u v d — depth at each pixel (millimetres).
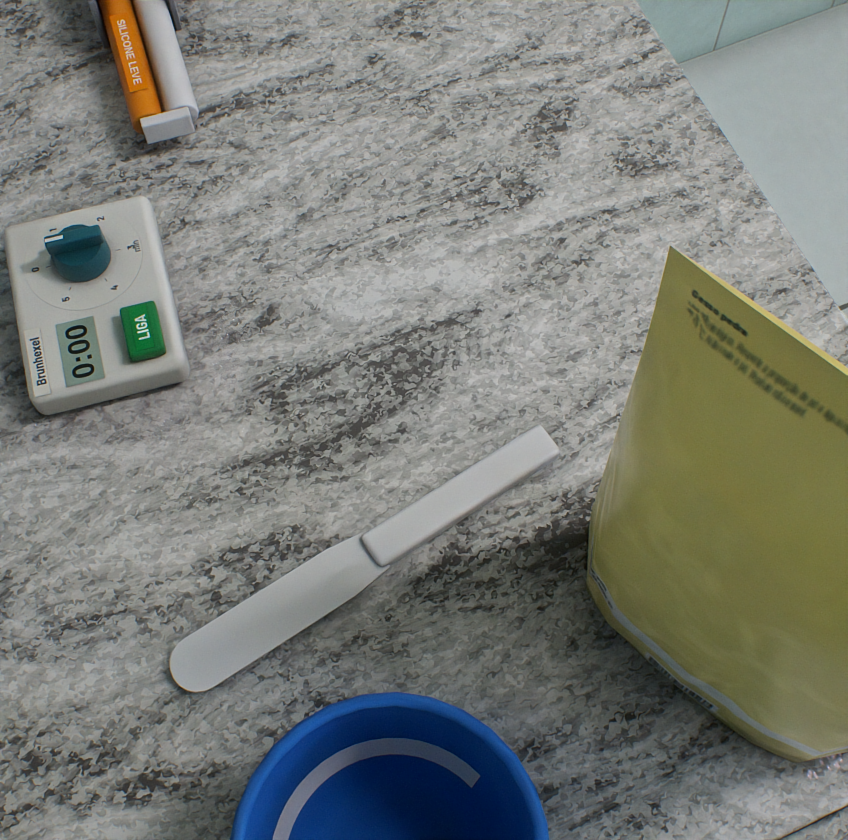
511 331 569
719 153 611
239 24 645
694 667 450
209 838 476
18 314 549
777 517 345
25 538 527
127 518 531
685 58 1767
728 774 486
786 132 1722
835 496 332
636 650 500
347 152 611
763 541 350
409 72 632
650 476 381
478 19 647
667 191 601
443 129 617
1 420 550
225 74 632
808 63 1773
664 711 496
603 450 544
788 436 335
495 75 631
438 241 589
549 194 601
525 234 591
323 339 567
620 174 606
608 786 484
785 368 330
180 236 591
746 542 354
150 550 525
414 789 479
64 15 648
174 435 547
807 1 1773
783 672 405
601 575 472
